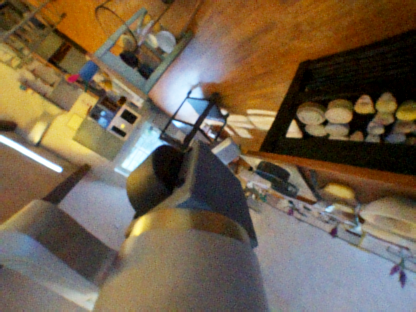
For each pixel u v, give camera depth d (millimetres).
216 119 2595
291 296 2840
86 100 3705
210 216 63
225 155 135
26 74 2785
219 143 149
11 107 2716
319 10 694
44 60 2597
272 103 1729
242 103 2070
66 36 2798
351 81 878
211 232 54
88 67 955
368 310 1886
